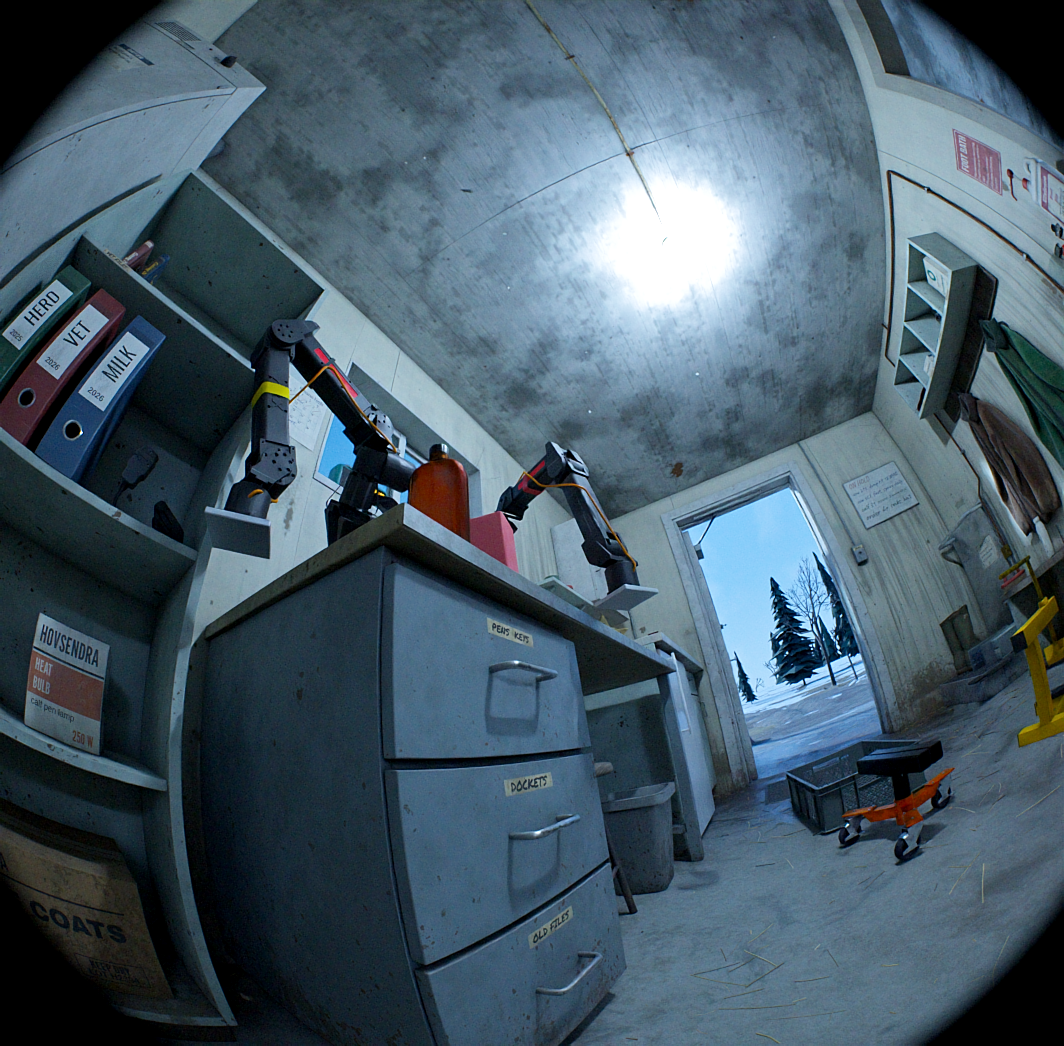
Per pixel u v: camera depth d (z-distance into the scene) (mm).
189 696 537
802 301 1702
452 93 824
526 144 1052
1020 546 1050
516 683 494
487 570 498
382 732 305
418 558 444
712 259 1526
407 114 865
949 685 1388
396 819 259
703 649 2517
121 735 362
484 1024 160
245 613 527
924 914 181
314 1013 158
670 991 307
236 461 530
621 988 349
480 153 1063
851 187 1067
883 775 611
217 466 599
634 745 1367
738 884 683
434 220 1278
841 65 485
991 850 183
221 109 346
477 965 212
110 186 226
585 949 331
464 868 278
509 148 1060
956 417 1395
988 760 499
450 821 298
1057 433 585
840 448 2537
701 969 351
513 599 575
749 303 1734
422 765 328
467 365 1931
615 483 2934
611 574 745
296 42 428
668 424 2472
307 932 230
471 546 486
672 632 2696
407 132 931
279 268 769
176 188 437
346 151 932
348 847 263
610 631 843
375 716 314
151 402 578
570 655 671
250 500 418
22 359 170
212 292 746
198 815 424
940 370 1256
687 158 1104
